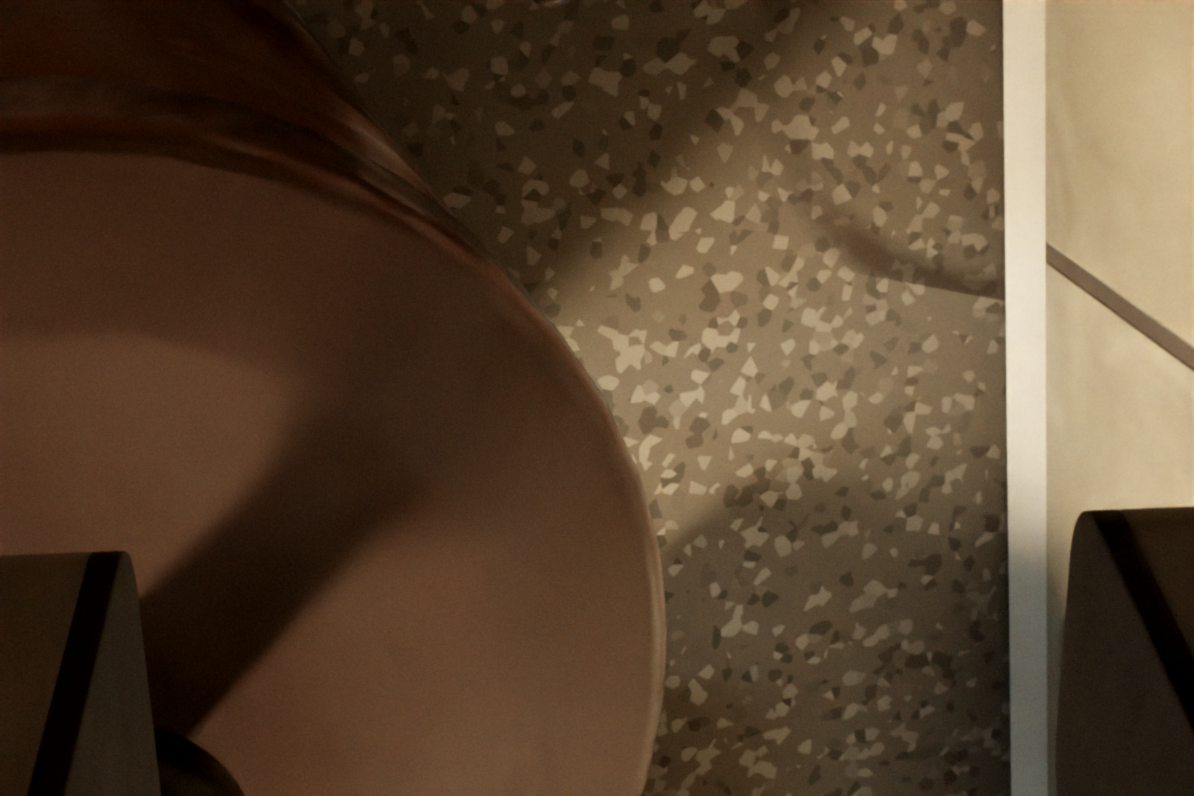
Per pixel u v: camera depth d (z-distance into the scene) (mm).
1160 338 334
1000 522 387
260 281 193
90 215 187
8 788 112
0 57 205
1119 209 338
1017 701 399
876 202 359
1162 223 327
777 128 350
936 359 372
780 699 388
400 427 200
